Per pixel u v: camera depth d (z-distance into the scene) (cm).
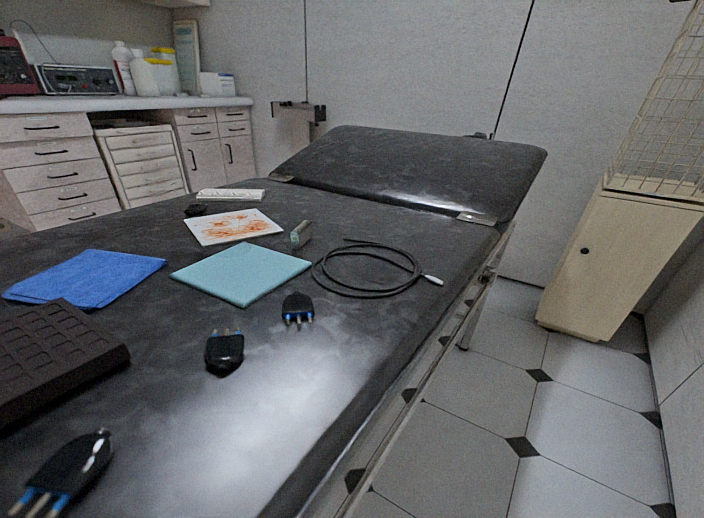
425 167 99.1
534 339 139.1
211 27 195.8
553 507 83.9
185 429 29.8
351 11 153.7
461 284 55.5
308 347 39.5
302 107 183.9
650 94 107.2
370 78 164.3
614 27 114.9
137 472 26.5
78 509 24.1
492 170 93.8
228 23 188.8
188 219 70.7
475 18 132.4
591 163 136.9
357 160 107.2
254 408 32.0
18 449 27.7
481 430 101.5
